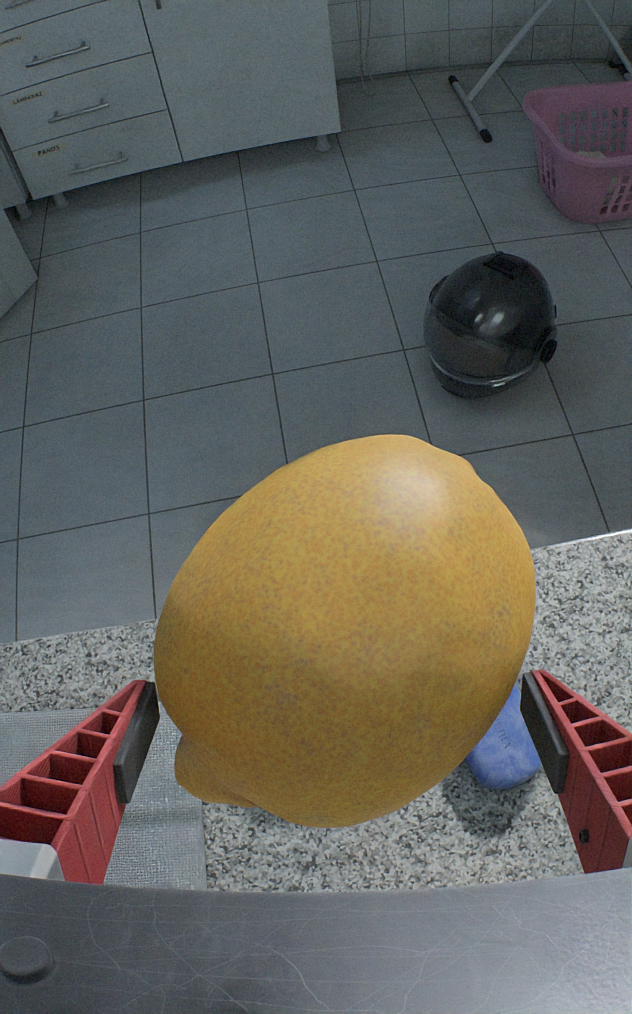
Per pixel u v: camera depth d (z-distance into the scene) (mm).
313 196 2029
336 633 135
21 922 74
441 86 2266
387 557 139
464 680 141
